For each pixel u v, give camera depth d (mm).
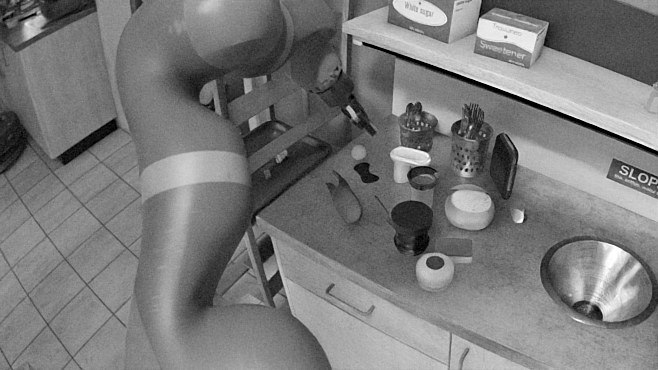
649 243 1353
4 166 1482
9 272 1207
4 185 1455
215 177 387
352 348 1265
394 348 1179
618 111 1036
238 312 397
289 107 1640
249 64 536
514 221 1258
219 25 393
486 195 1232
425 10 1038
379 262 1033
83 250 1532
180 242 354
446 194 1264
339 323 1203
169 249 346
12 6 1284
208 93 2458
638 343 1084
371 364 1283
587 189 1436
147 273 334
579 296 1311
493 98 1340
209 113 403
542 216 1309
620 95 1101
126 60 353
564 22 1157
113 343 1343
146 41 355
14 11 1320
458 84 1342
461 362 1044
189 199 363
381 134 1375
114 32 1789
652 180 1357
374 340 1190
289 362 401
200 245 371
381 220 1126
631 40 1141
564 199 1390
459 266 1098
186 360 332
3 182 1461
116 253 1620
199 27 379
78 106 1756
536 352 990
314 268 1084
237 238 430
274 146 1211
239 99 1318
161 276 338
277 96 1120
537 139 1381
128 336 318
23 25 1273
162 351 322
